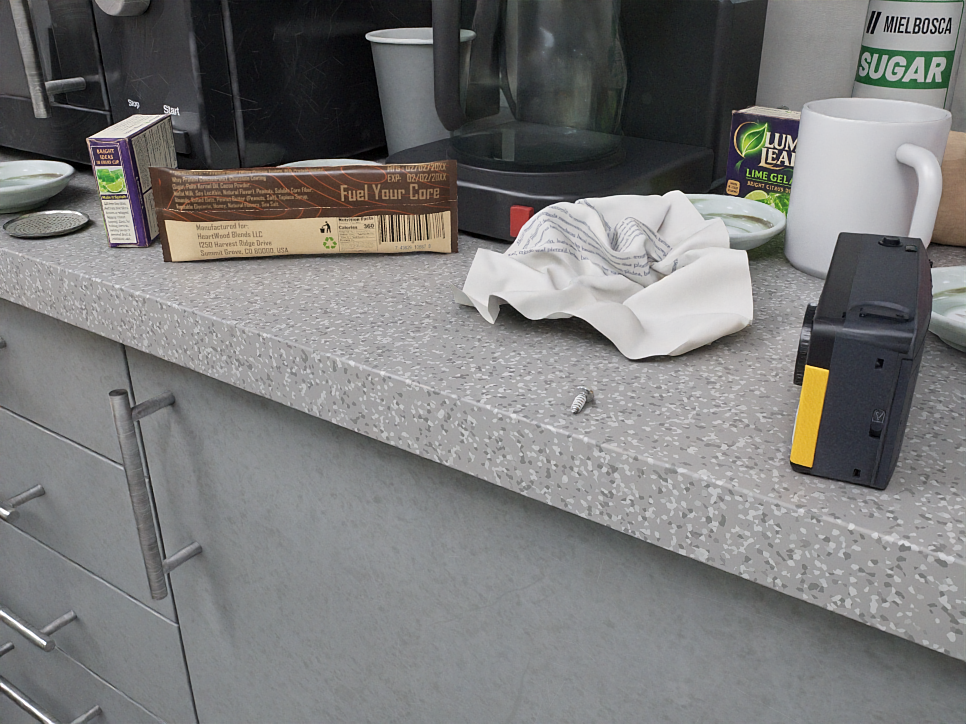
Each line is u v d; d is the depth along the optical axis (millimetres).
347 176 555
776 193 643
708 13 651
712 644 428
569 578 467
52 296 586
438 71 556
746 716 433
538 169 612
